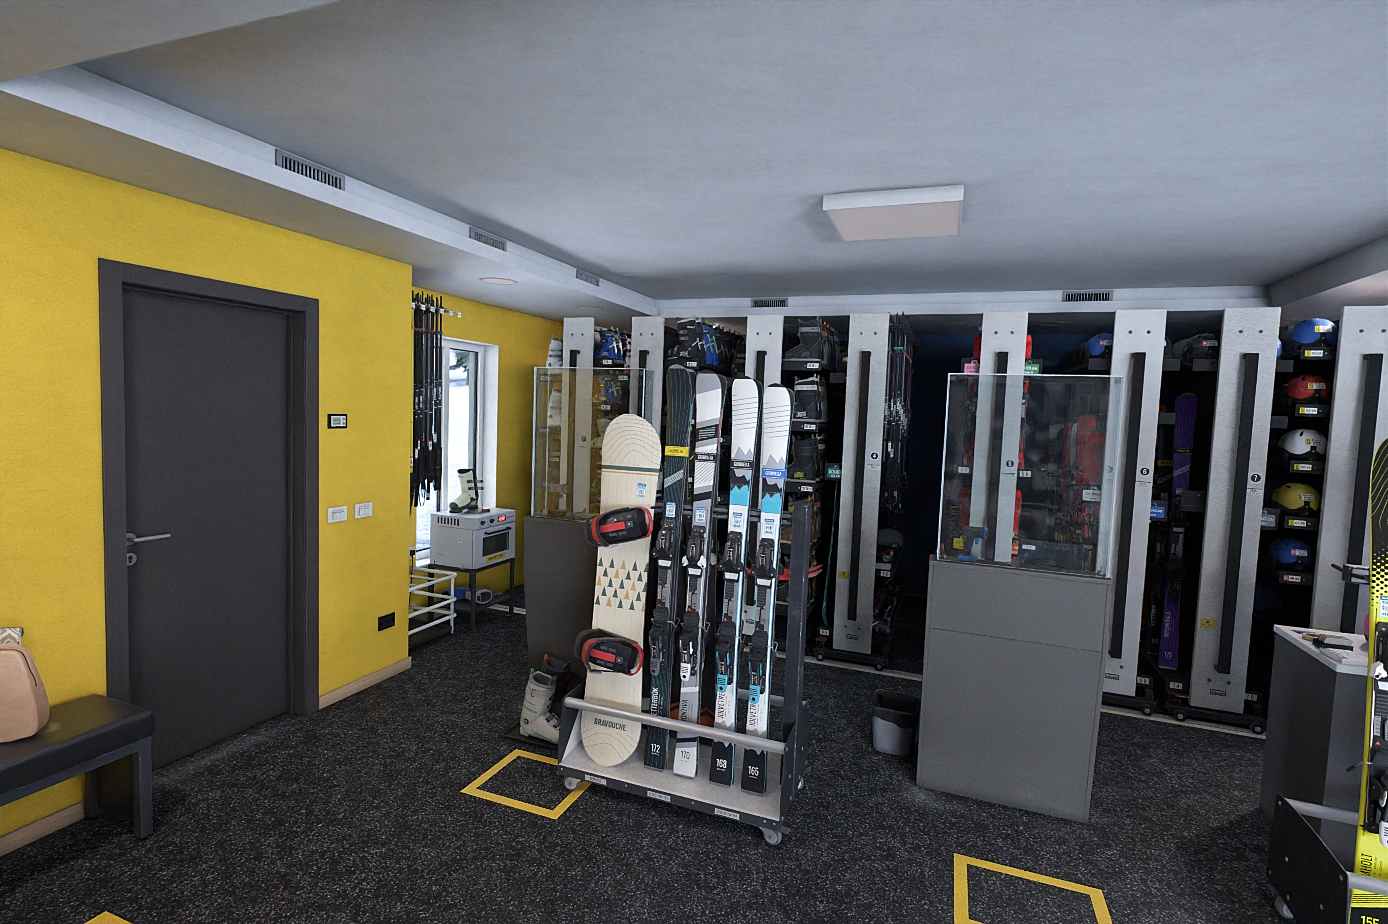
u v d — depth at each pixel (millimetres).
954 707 2951
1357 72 1806
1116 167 2535
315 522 3510
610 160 2660
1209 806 3000
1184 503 3893
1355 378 3533
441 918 2184
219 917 2154
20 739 2242
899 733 3322
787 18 1657
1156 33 1662
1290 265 3929
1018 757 2890
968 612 2869
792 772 2724
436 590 5190
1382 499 2032
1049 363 6067
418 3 1653
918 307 5207
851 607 4464
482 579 5703
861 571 4491
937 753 3015
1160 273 4259
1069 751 2810
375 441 3864
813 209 3198
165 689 2983
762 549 2663
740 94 2065
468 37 1799
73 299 2506
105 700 2548
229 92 2184
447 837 2590
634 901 2292
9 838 2412
